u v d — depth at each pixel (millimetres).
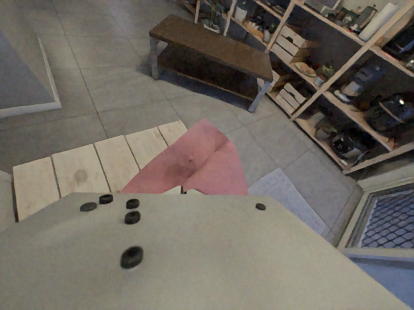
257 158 1386
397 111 1207
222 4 2318
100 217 61
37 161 250
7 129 920
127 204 69
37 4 1701
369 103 1631
